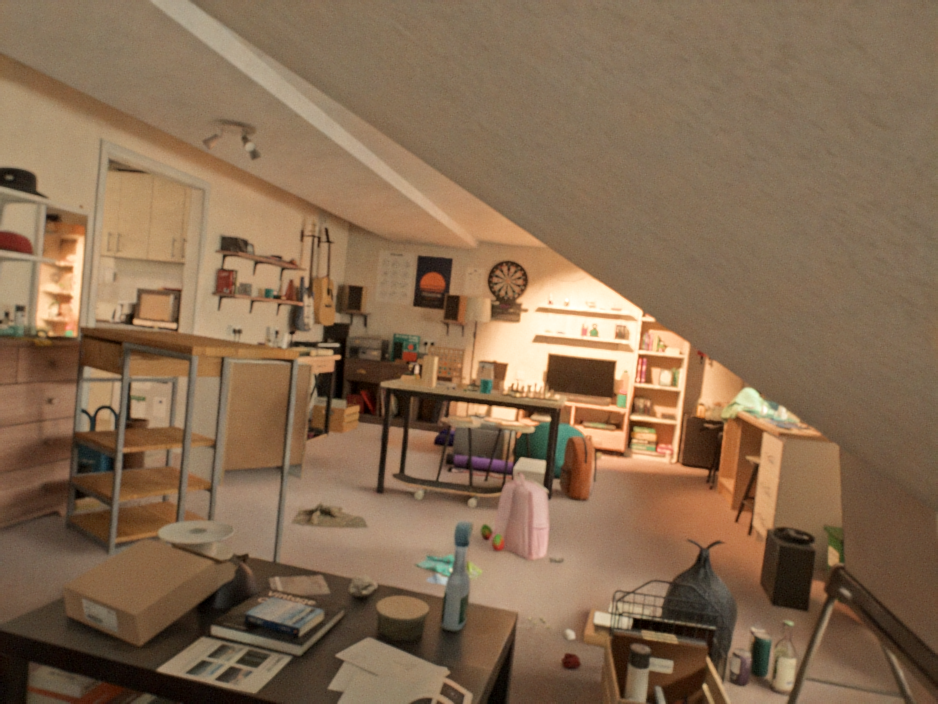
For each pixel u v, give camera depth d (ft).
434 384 14.527
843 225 0.600
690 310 1.810
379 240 25.066
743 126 0.545
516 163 1.432
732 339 1.802
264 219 19.104
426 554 10.979
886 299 0.708
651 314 2.694
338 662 4.473
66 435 10.881
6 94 10.721
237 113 10.064
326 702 3.999
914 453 1.580
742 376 2.623
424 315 24.788
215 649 4.474
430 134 1.933
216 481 10.817
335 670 4.369
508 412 23.234
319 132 10.655
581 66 0.656
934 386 0.907
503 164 1.563
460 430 19.048
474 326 24.433
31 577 8.612
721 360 2.572
